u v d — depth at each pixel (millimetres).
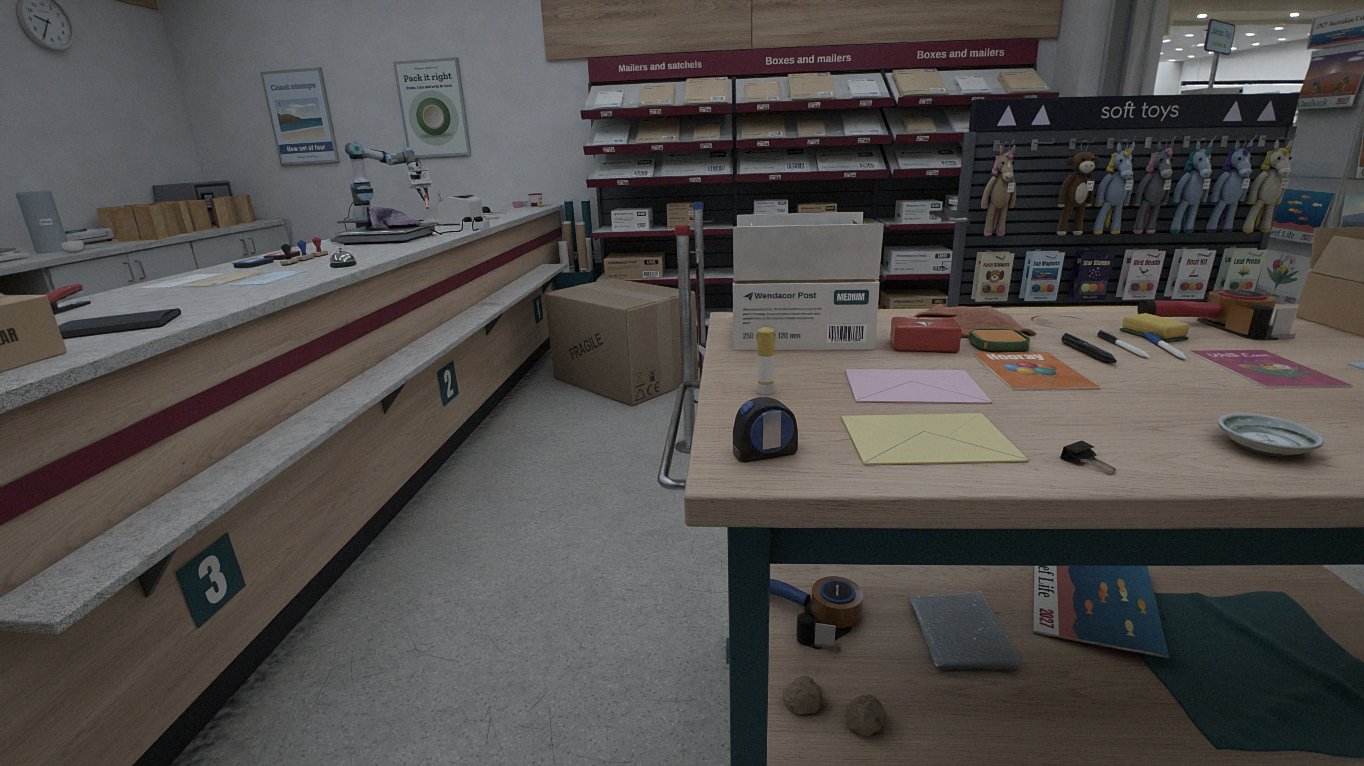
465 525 2265
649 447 2814
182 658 1384
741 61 4036
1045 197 2520
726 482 685
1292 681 1080
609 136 3967
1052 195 2515
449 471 2665
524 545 2136
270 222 4469
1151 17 3509
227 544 1517
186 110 4459
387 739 1422
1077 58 3676
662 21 4023
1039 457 709
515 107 4293
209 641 1460
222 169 4590
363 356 2111
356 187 3544
